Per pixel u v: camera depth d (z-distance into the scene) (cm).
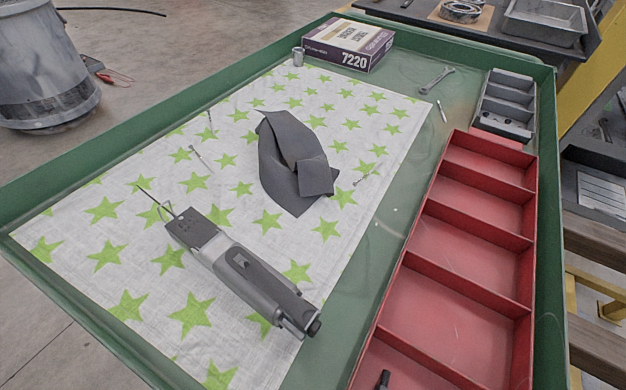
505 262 36.0
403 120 56.5
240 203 39.8
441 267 31.5
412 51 80.2
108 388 91.9
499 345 29.3
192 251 31.1
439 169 45.6
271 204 40.1
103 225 36.1
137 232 35.7
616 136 122.9
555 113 52.8
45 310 106.3
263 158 41.5
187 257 33.9
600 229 91.0
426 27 94.9
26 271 27.2
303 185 39.7
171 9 333.0
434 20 91.1
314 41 70.6
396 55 78.0
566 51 80.1
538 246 37.4
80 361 96.3
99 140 40.9
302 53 66.6
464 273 34.6
